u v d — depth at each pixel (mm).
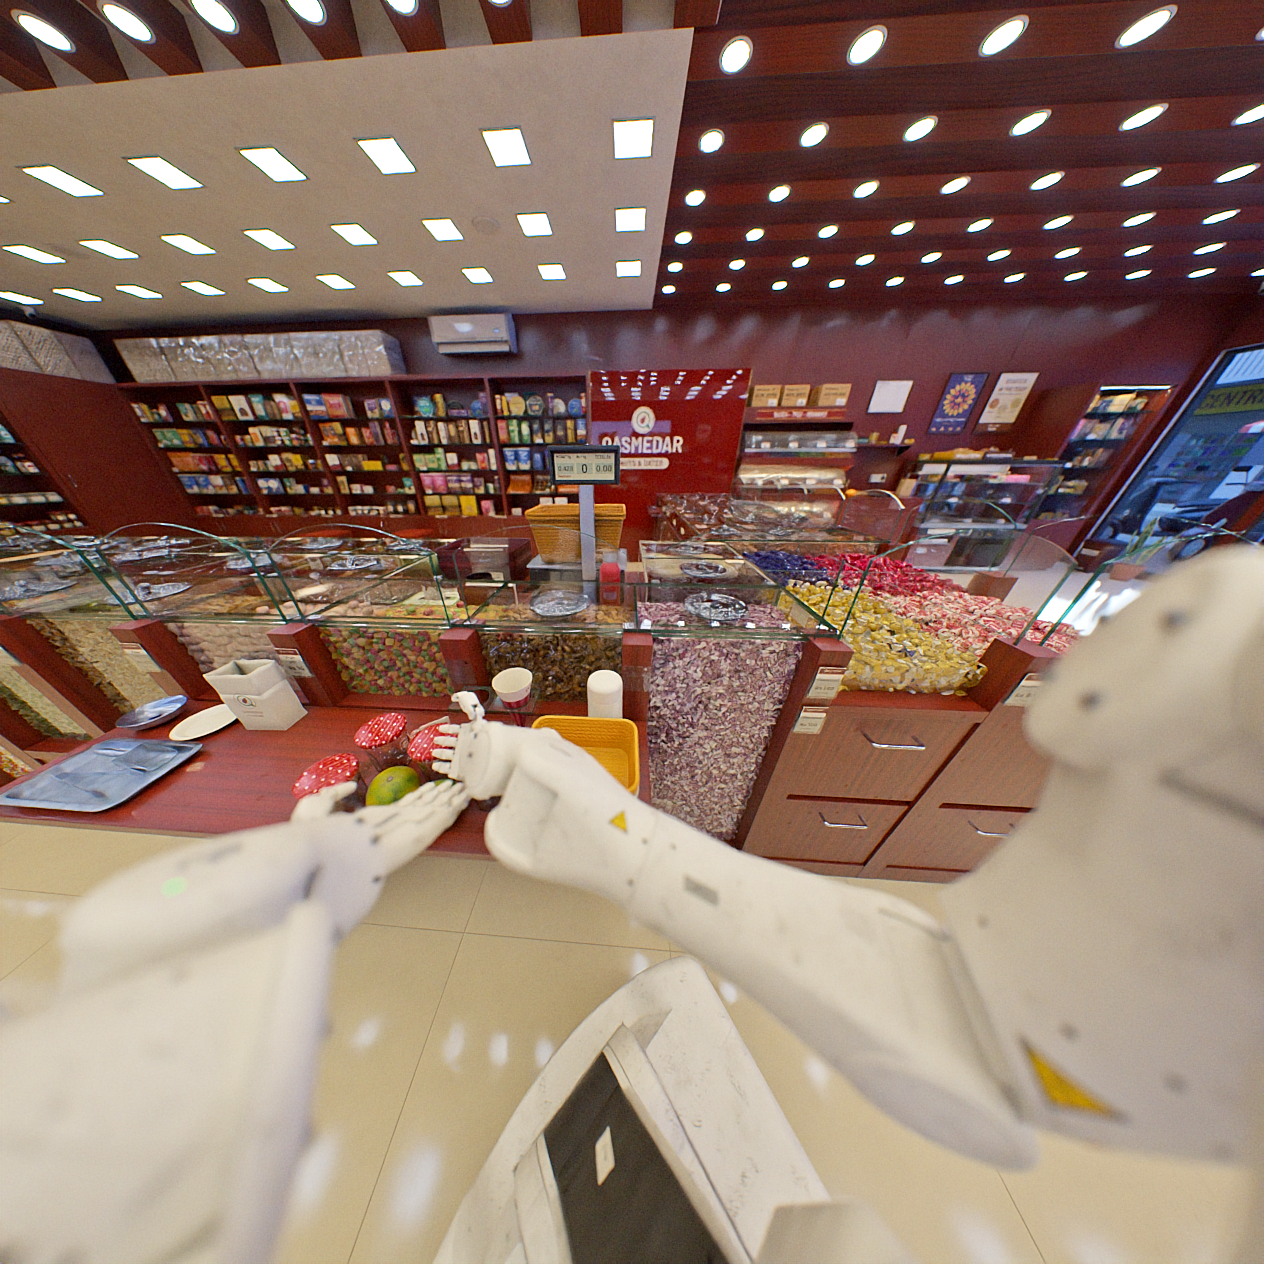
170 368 3566
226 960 109
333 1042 725
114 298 3017
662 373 3275
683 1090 466
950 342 3275
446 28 1205
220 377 3576
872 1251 133
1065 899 128
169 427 4119
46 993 791
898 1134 621
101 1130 77
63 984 114
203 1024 94
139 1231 75
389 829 251
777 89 1450
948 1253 524
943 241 2378
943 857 931
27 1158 71
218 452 4285
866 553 1470
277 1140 87
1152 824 102
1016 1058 140
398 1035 734
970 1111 153
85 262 2482
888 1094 177
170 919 121
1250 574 92
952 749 716
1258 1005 92
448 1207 561
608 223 2131
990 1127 151
